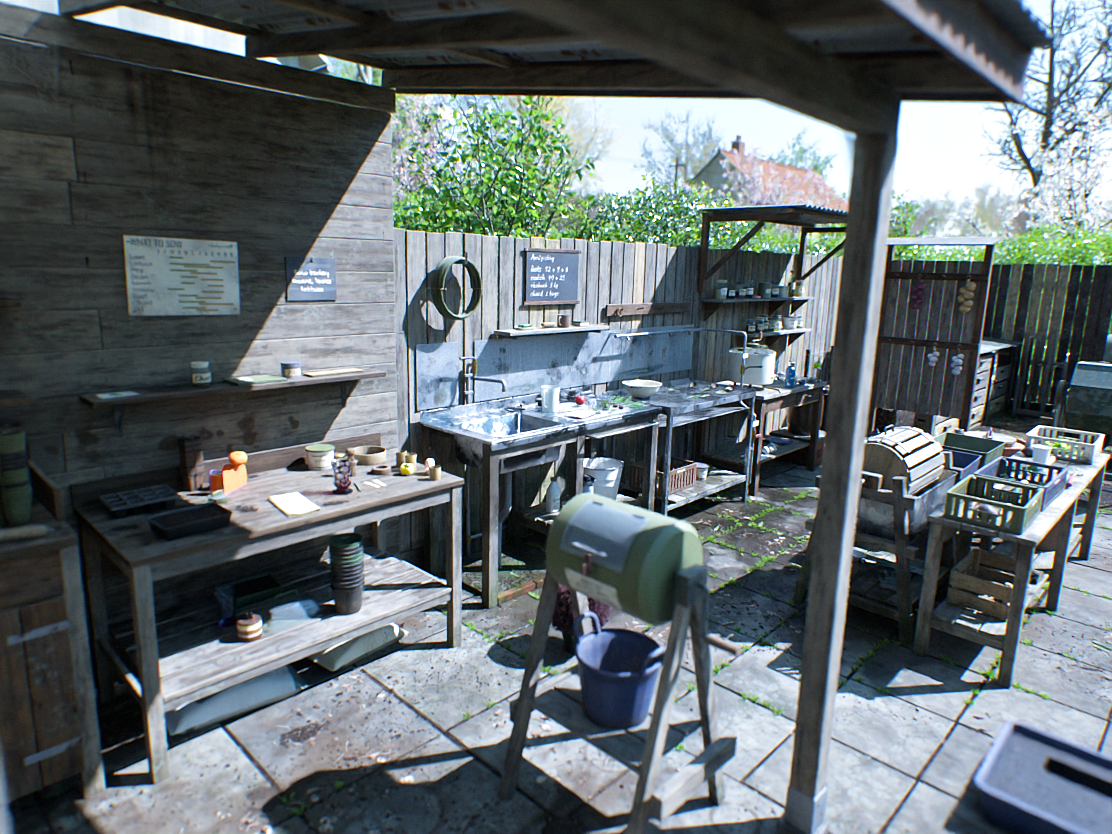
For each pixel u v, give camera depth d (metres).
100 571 2.718
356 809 2.290
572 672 2.549
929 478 3.646
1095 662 3.280
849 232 1.880
